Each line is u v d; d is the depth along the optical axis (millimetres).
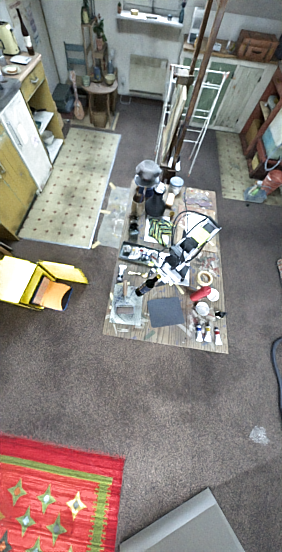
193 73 1012
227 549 880
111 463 1225
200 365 1514
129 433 1301
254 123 2651
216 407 1398
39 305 1583
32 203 2103
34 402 1341
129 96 3141
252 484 1228
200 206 1256
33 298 1466
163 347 1554
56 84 2985
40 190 2146
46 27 2339
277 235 2147
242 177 2541
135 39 2534
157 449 1273
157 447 1278
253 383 1482
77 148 2585
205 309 945
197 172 2531
